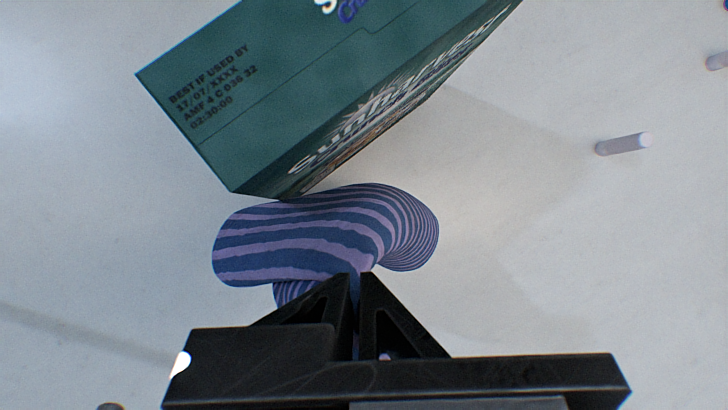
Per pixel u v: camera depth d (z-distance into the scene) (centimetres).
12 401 41.1
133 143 42.2
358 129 24.7
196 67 14.4
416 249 27.6
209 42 14.5
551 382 7.2
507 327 47.7
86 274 41.8
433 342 10.7
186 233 43.0
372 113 22.4
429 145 46.2
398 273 46.0
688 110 50.4
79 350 41.8
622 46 49.1
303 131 15.0
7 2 40.5
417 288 46.3
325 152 23.5
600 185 49.0
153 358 42.7
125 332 42.3
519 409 7.1
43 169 41.1
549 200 48.2
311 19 14.8
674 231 50.4
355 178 45.2
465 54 29.0
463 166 46.8
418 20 15.4
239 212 29.6
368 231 16.1
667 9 49.8
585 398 7.3
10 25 40.6
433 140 46.3
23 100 40.8
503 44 47.2
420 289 46.3
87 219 41.7
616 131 49.2
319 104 15.0
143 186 42.4
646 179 49.8
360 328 11.2
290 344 8.0
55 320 41.5
